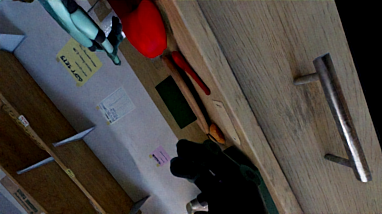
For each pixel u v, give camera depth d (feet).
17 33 2.466
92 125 2.835
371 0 0.982
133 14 0.732
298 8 0.515
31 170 2.658
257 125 0.614
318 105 0.601
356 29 1.379
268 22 0.536
